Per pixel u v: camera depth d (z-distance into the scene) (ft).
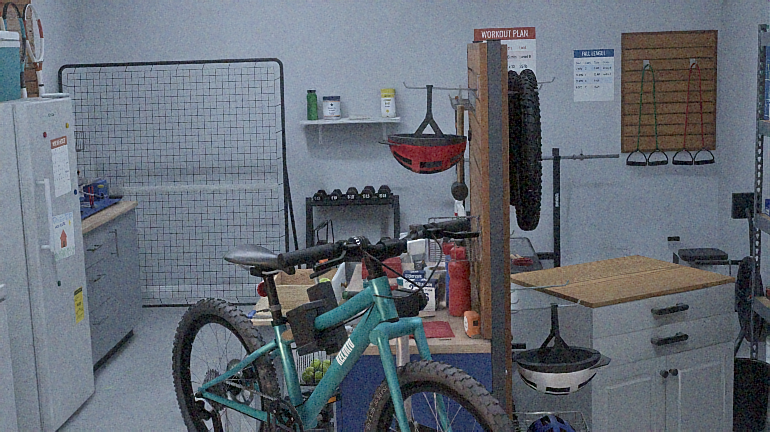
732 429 14.589
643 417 13.763
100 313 19.166
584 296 13.481
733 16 22.484
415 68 23.920
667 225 24.236
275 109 24.224
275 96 24.175
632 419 13.675
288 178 24.474
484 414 6.862
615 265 15.289
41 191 15.669
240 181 24.539
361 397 10.350
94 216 19.549
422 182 24.341
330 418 15.908
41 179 15.680
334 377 8.037
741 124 22.088
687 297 13.874
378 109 24.112
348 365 7.939
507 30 23.682
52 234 15.563
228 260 8.661
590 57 23.693
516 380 14.847
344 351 7.871
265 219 24.659
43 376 15.802
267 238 24.732
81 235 17.368
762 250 20.858
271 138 24.339
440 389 7.192
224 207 24.658
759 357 19.016
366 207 24.499
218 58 24.094
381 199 23.331
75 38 23.600
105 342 19.410
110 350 20.401
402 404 7.296
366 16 23.781
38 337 15.705
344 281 16.513
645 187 24.117
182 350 9.804
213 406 9.354
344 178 24.412
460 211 13.024
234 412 17.017
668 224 24.231
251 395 9.397
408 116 24.106
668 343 13.645
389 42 23.852
